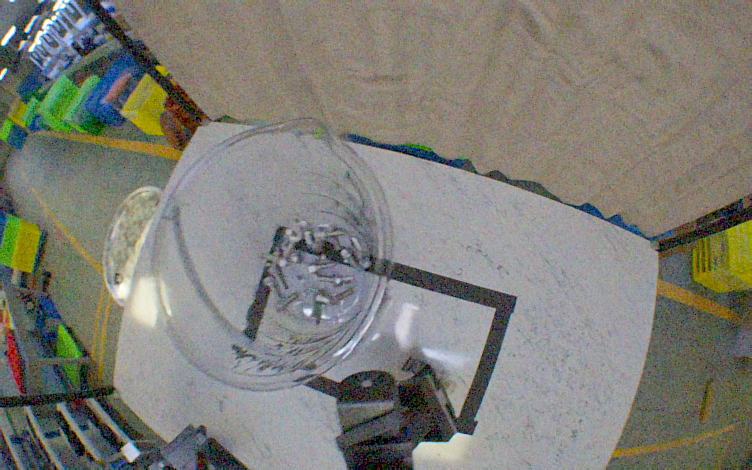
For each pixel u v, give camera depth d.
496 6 0.210
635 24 0.138
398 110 0.464
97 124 1.898
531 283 0.483
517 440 0.402
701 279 1.085
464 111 0.404
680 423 0.881
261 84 0.466
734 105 0.109
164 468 0.194
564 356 0.439
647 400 1.017
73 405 0.991
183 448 0.227
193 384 0.467
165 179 1.655
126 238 0.746
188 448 0.231
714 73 0.100
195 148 0.627
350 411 0.217
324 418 0.443
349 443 0.204
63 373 1.119
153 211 0.761
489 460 0.395
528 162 0.463
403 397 0.338
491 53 0.284
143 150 1.780
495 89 0.348
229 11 0.284
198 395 0.460
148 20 0.284
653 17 0.117
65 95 1.874
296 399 0.455
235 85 0.498
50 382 0.973
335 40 0.331
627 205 0.421
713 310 1.071
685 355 1.040
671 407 0.951
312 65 0.388
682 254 1.236
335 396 0.454
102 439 0.957
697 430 0.797
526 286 0.482
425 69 0.361
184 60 0.410
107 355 1.322
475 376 0.447
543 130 0.366
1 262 0.939
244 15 0.281
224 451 0.415
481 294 0.485
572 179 0.446
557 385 0.424
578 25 0.186
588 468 0.353
